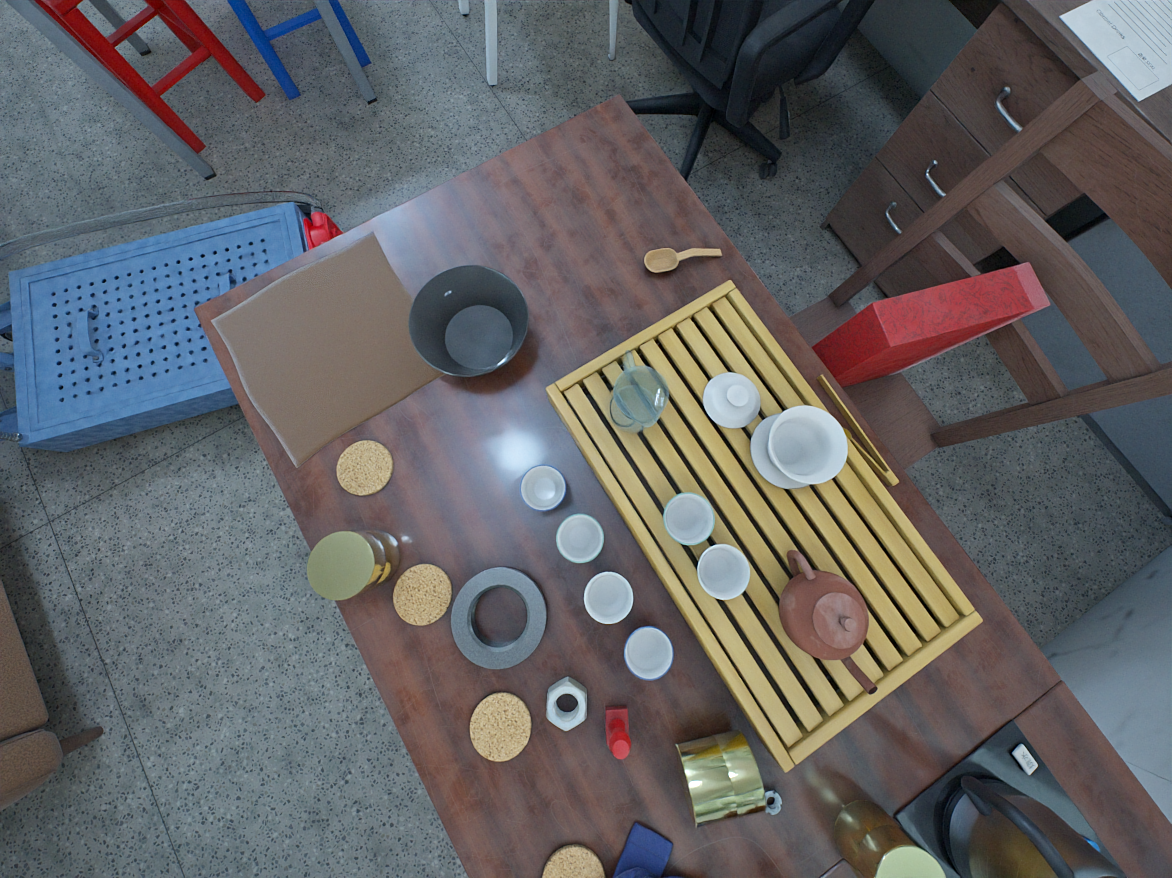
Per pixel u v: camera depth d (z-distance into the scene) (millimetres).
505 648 587
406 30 1714
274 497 1348
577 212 751
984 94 969
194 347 1254
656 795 579
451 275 655
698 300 655
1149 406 1240
